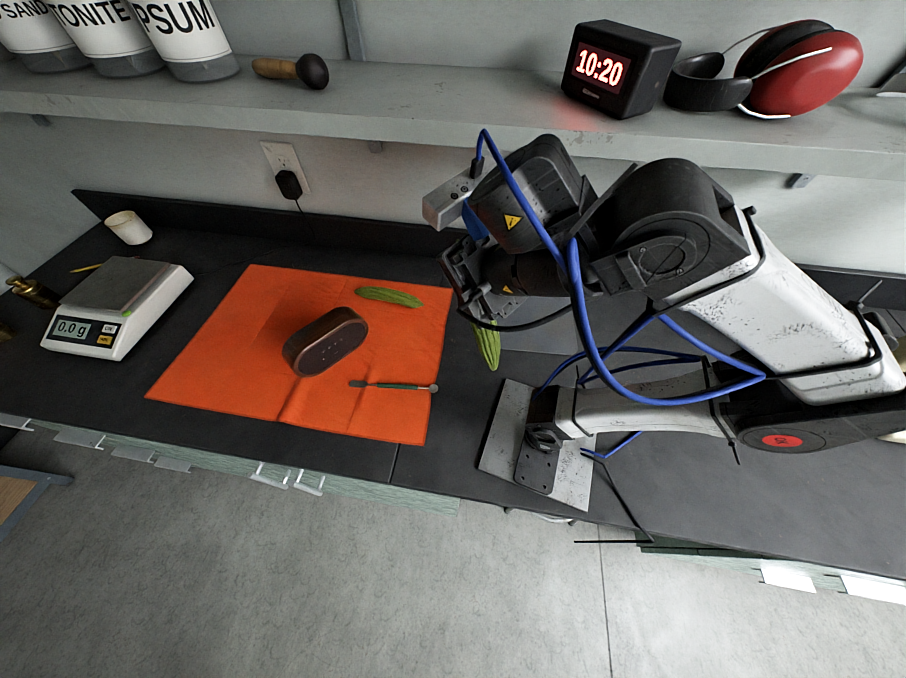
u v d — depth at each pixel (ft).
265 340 2.398
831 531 1.683
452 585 3.840
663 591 3.807
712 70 1.443
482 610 3.705
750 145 1.207
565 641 3.551
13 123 2.580
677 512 1.734
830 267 2.408
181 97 1.471
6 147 2.795
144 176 2.807
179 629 3.608
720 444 1.950
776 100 1.241
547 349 2.342
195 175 2.708
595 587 3.829
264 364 2.278
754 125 1.293
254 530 4.172
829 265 2.424
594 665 3.441
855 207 2.056
